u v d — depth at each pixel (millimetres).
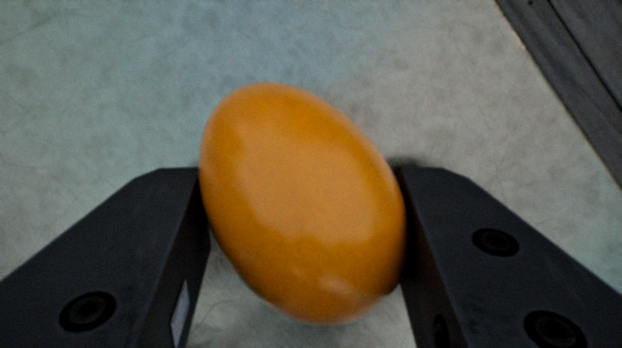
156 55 128
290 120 92
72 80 130
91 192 134
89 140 132
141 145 131
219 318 135
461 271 81
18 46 130
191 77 128
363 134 101
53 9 129
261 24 126
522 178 126
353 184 90
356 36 124
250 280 96
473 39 123
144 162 132
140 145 131
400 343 133
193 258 105
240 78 127
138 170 132
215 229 98
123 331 70
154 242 88
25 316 73
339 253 88
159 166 132
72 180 134
